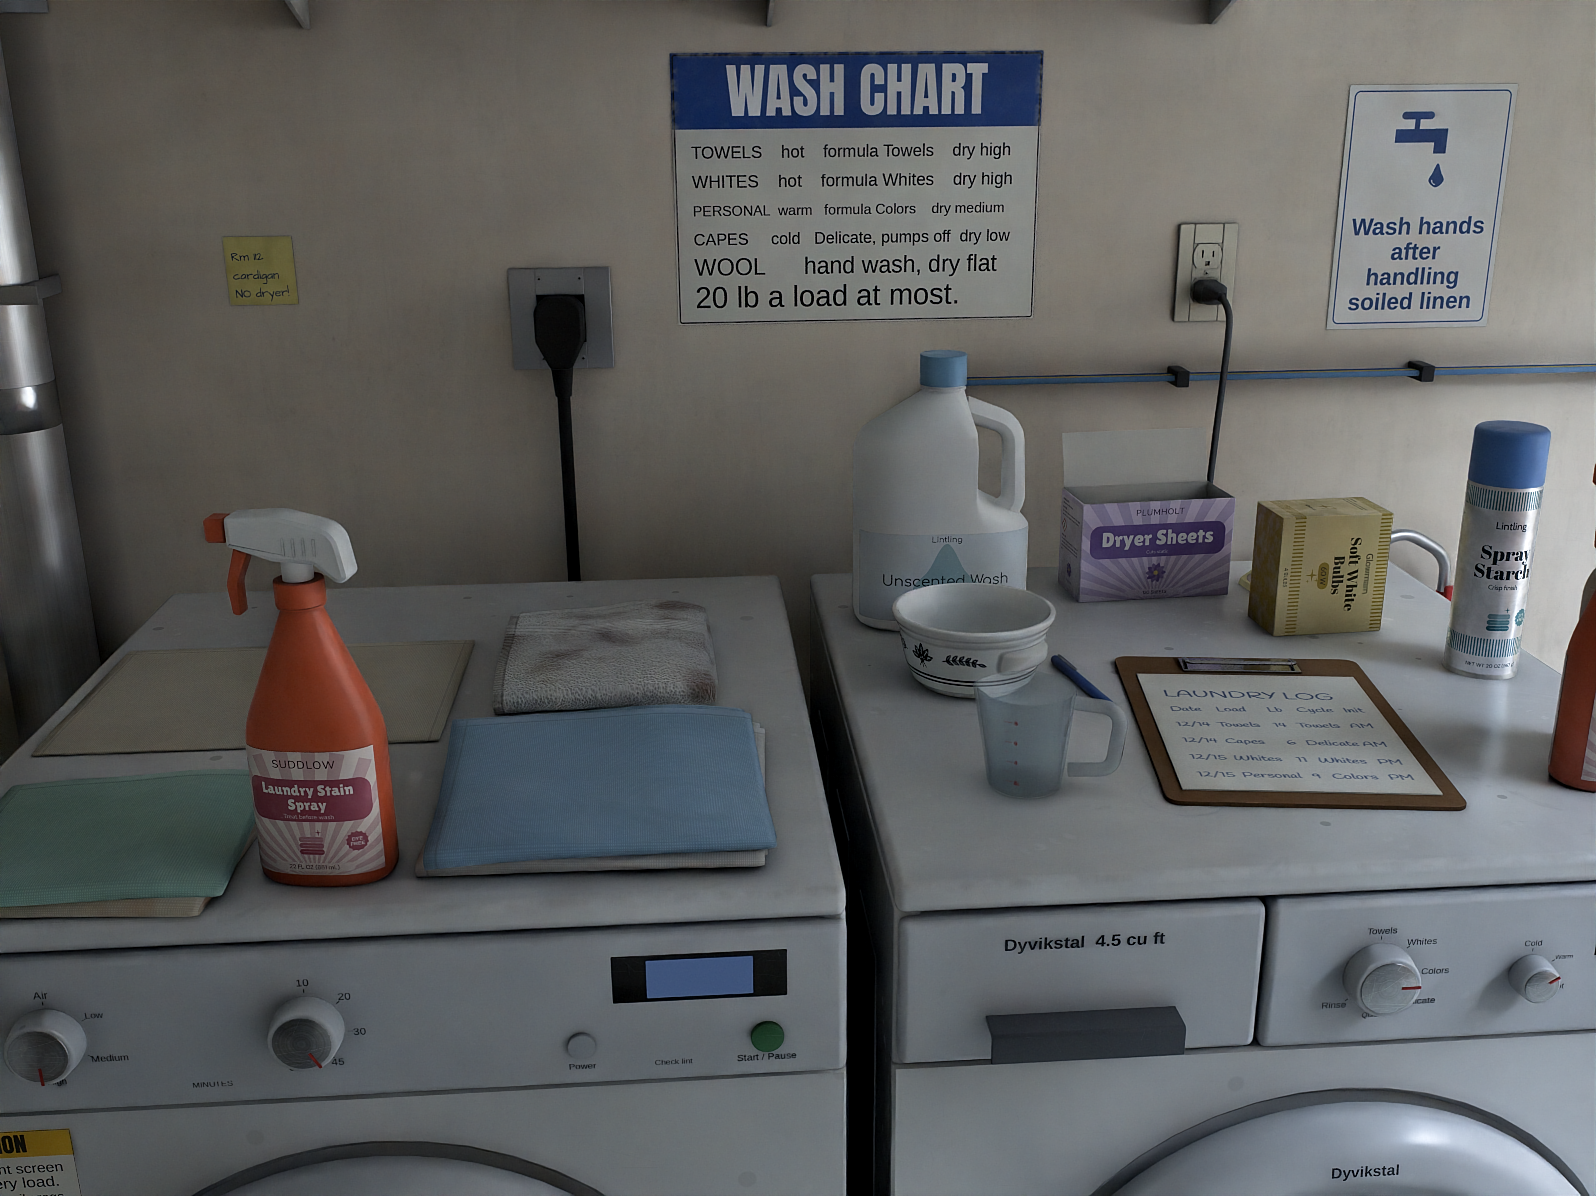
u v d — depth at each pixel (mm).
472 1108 1105
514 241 1747
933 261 1788
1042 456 1873
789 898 1069
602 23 1682
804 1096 1123
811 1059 1106
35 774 1260
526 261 1755
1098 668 1470
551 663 1389
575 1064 1093
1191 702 1374
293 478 1812
